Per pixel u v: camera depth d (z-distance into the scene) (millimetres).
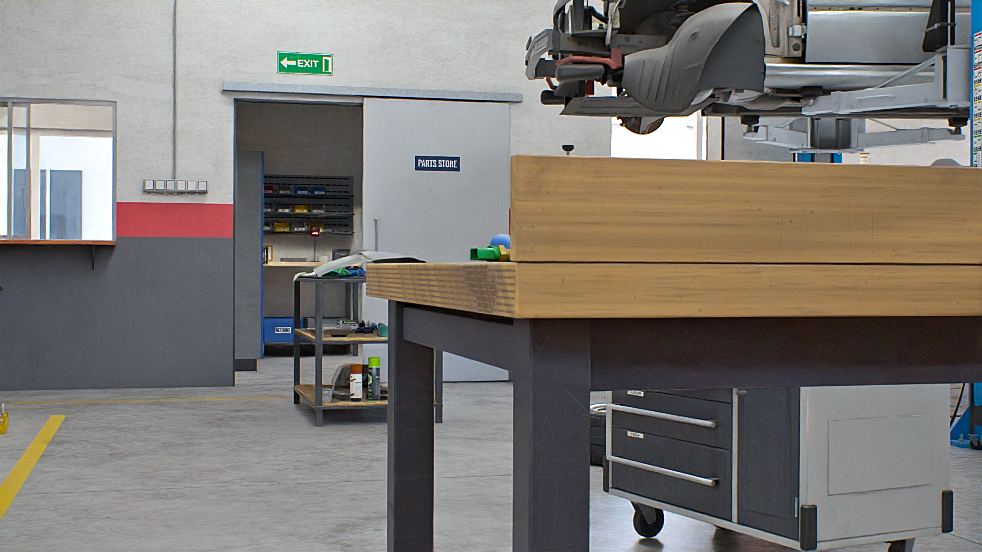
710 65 6783
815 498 3207
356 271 7249
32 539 3921
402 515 1523
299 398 7813
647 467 3744
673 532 4070
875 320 1056
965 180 1026
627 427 3912
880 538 3312
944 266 1022
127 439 6189
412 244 9220
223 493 4731
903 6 6773
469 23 9374
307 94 9069
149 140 8789
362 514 4342
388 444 1557
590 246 944
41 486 4862
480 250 1297
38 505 4477
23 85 8575
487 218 9364
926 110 8038
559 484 970
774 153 9490
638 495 3862
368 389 6867
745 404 3406
